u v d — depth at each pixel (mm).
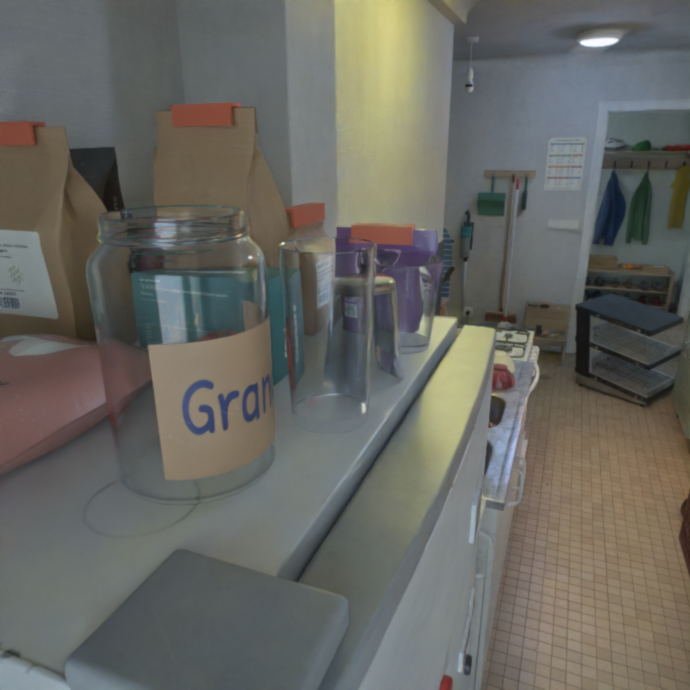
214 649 225
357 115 1797
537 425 3883
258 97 962
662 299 6571
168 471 323
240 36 940
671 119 6032
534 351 2977
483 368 558
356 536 320
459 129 4974
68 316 538
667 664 2097
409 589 314
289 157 976
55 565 289
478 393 504
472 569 677
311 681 216
